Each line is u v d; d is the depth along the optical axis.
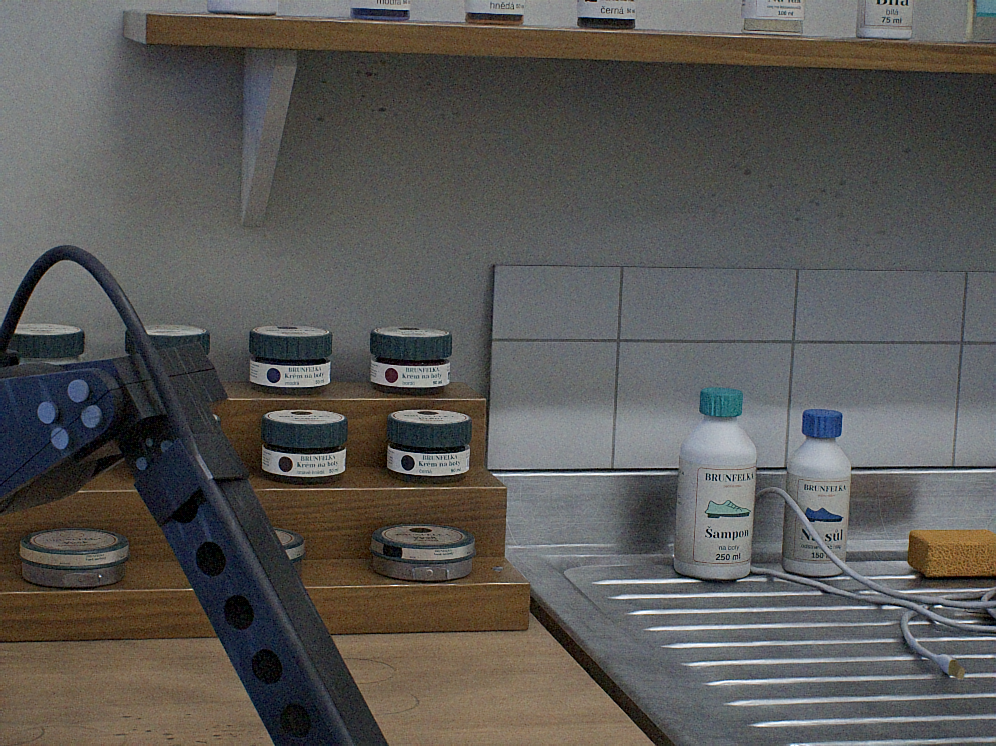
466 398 1.768
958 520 1.974
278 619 1.003
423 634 1.622
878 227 1.931
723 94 1.881
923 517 1.966
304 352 1.742
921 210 1.937
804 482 1.831
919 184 1.933
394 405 1.755
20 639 1.560
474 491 1.699
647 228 1.885
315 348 1.745
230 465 1.046
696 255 1.898
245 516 1.044
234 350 1.823
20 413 1.041
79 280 1.787
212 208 1.801
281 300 1.826
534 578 1.777
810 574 1.839
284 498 1.667
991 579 1.868
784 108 1.895
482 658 1.568
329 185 1.820
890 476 1.952
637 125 1.869
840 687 1.549
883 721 1.476
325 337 1.753
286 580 1.044
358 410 1.749
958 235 1.949
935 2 1.910
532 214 1.861
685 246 1.895
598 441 1.896
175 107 1.782
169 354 1.060
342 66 1.807
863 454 1.952
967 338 1.957
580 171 1.864
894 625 1.713
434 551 1.621
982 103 1.934
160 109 1.780
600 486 1.895
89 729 1.384
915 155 1.928
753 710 1.490
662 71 1.867
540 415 1.881
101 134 1.773
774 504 1.932
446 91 1.829
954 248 1.950
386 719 1.427
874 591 1.807
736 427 1.815
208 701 1.448
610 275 1.876
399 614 1.619
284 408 1.736
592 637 1.617
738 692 1.528
